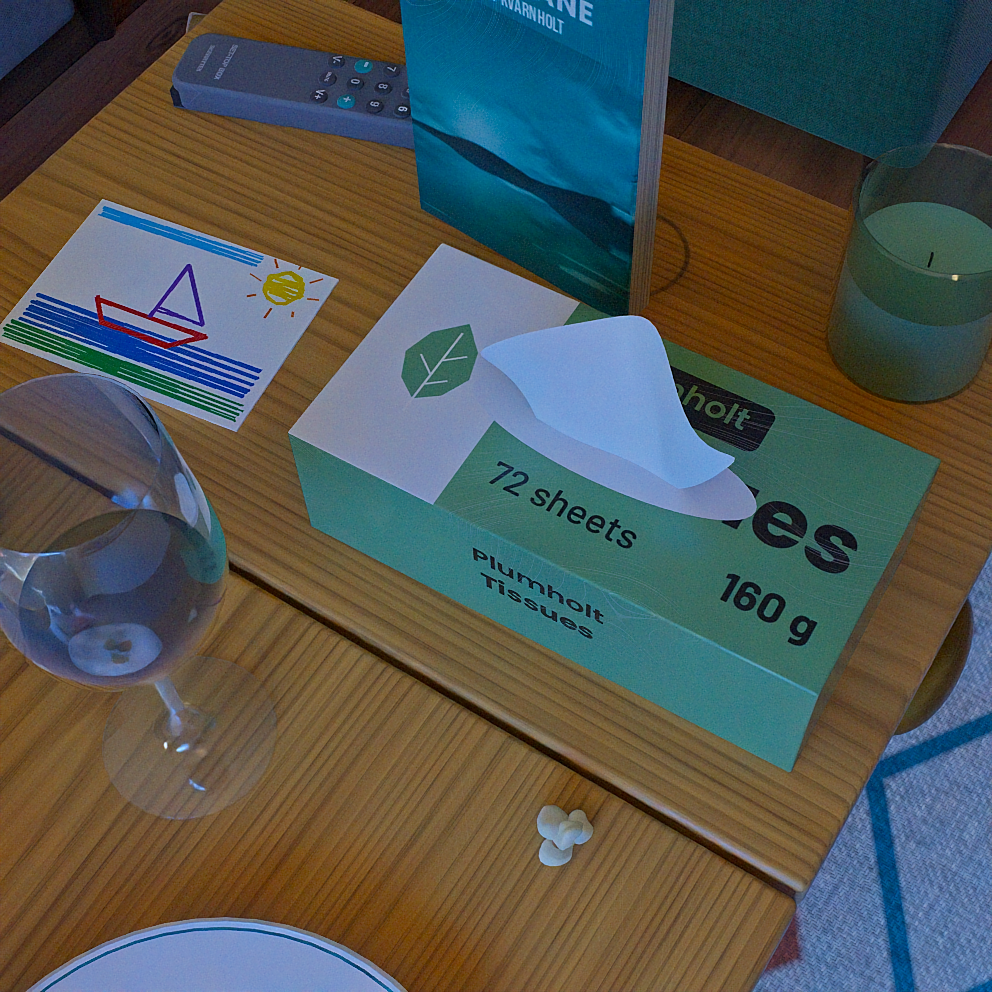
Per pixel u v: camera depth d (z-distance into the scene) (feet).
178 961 1.764
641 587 1.822
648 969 1.802
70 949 1.836
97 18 4.887
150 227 2.490
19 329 2.378
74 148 2.605
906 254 2.186
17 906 1.867
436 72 2.198
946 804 3.417
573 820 1.867
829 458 1.917
